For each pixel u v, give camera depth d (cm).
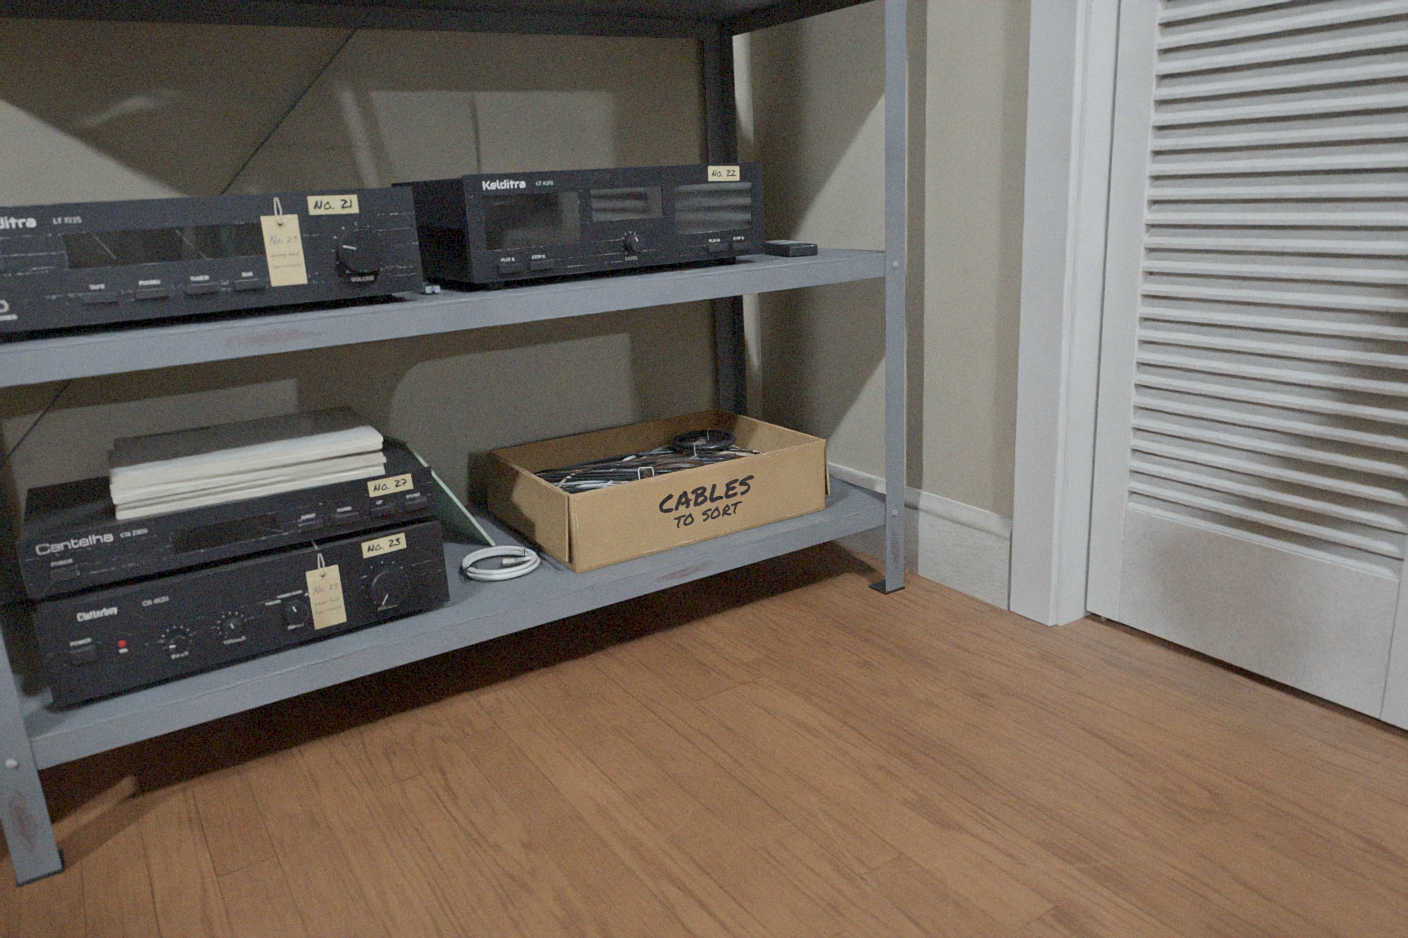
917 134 152.5
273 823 110.3
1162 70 123.7
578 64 165.4
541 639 151.8
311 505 115.3
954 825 104.0
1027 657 138.4
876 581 166.6
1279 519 122.3
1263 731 117.9
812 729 123.3
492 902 96.3
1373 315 110.4
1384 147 106.3
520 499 146.4
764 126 182.9
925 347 159.4
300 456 115.1
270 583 113.3
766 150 183.7
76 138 131.1
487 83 158.1
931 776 112.5
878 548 175.8
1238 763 112.0
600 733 124.9
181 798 115.9
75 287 97.1
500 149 161.3
